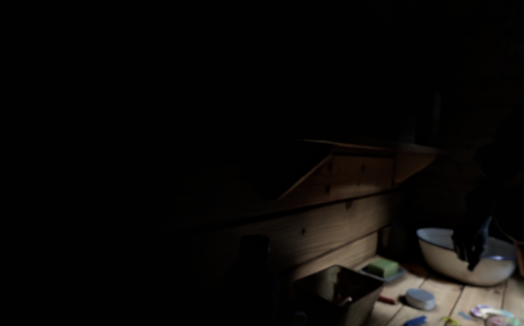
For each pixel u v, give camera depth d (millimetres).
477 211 648
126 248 442
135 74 424
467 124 1371
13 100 326
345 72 714
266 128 478
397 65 1199
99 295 415
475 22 1349
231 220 592
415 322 715
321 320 659
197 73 500
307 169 584
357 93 703
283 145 619
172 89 469
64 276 380
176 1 459
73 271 388
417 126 1074
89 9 372
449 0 1420
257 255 470
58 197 346
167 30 453
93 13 376
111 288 427
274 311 474
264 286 458
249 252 471
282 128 459
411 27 1285
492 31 1310
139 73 428
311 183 799
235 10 548
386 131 847
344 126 576
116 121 410
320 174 830
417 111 1074
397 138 862
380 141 663
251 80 528
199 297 550
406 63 1278
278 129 463
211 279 567
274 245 704
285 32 660
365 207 1090
